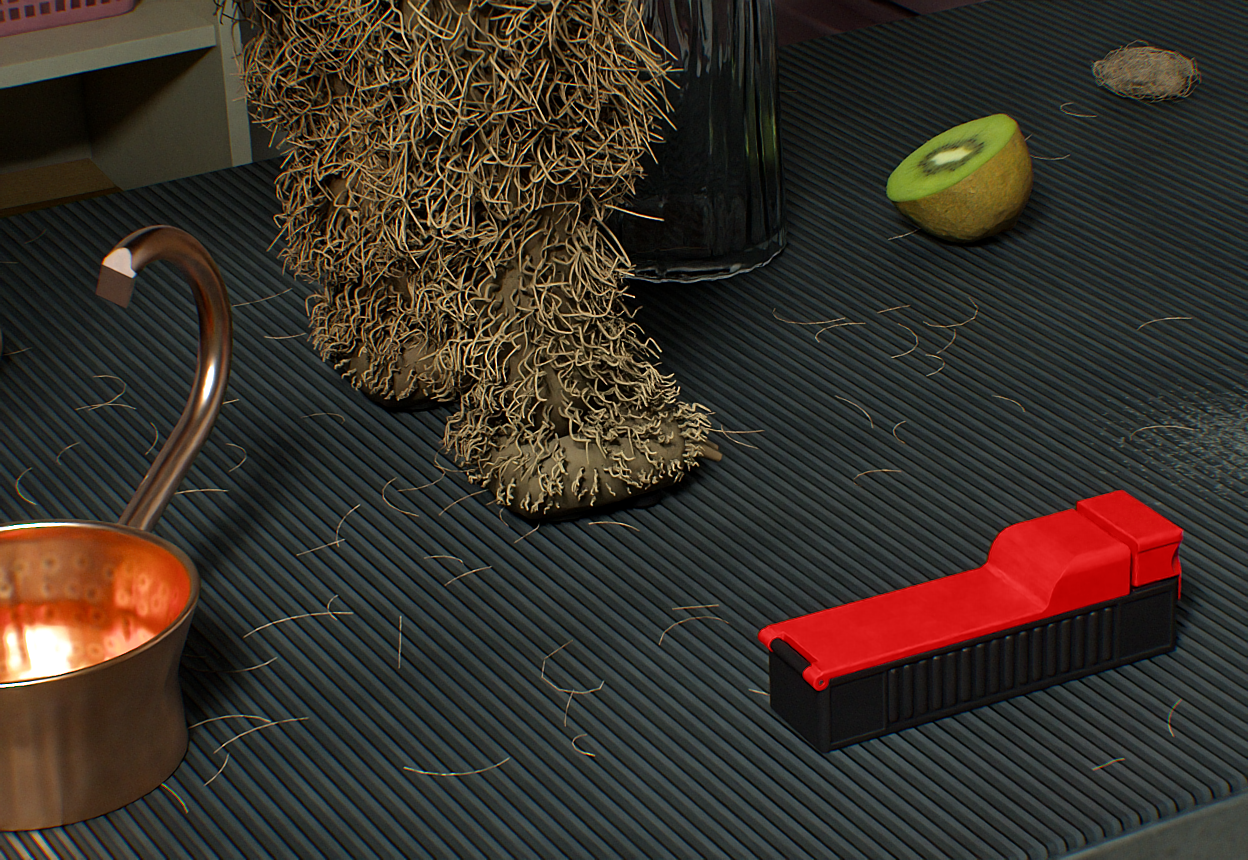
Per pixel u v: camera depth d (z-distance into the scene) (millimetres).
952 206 1245
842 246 1277
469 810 912
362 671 987
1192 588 1012
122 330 1232
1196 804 904
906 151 1369
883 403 1144
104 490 1107
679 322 1216
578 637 1000
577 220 1011
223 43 2719
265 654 999
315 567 1050
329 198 1107
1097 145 1366
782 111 1420
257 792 926
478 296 1020
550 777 926
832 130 1396
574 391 1035
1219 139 1366
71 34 2713
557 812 909
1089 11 1526
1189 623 992
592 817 906
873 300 1227
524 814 909
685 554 1047
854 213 1308
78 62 2674
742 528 1062
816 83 1451
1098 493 1074
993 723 943
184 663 996
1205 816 902
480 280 1027
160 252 965
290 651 1000
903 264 1258
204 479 1112
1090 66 1456
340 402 1164
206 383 1006
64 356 1212
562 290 1031
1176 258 1252
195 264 986
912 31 1511
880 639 936
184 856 897
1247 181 1321
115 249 955
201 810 918
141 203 1352
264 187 1363
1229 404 1131
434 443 1130
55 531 973
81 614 975
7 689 885
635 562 1043
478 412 1057
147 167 2951
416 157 1000
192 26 2718
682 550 1049
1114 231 1279
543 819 906
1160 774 914
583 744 942
